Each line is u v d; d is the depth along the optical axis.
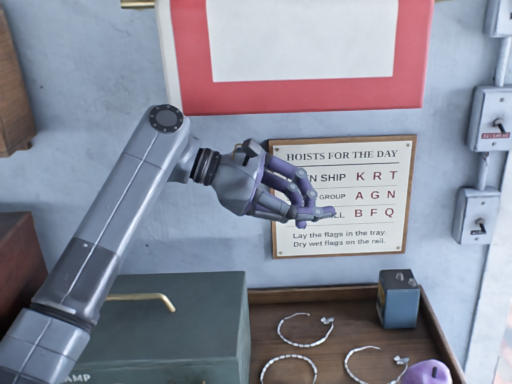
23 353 0.495
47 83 0.800
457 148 0.886
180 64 0.720
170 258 0.966
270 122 0.848
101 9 0.753
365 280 1.013
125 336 0.695
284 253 0.960
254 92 0.744
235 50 0.714
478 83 0.833
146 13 0.758
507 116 0.820
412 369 0.714
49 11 0.751
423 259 0.995
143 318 0.728
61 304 0.530
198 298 0.767
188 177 0.746
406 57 0.730
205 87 0.737
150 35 0.773
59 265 0.552
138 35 0.773
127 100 0.819
